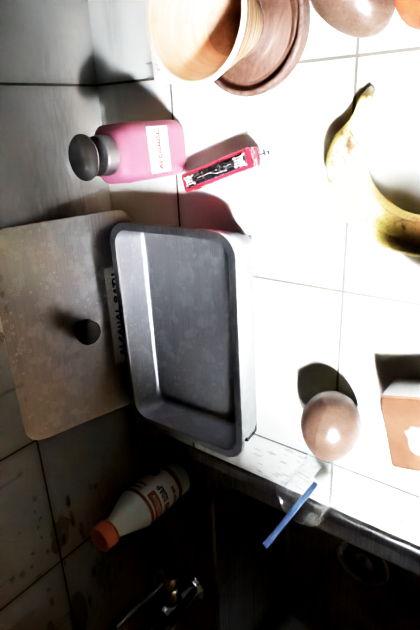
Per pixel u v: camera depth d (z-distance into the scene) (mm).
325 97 432
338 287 482
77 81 571
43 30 527
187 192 558
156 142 500
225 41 435
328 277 486
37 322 581
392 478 514
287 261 508
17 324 567
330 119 436
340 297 485
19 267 551
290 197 483
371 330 476
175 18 411
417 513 510
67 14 545
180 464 718
